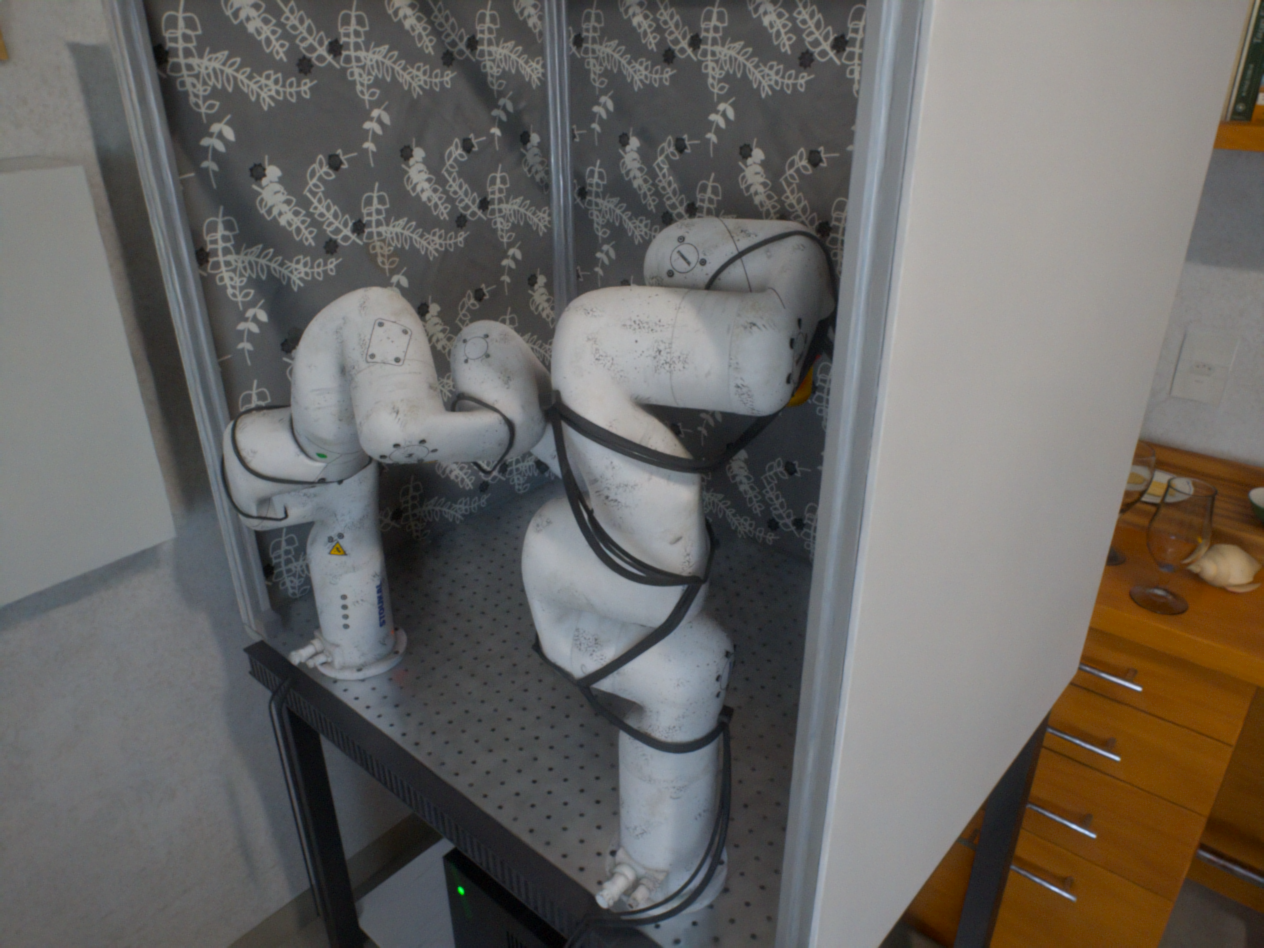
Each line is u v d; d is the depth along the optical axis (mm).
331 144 1222
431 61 1297
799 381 719
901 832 805
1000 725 973
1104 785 1425
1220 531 1406
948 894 1711
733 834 987
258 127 1144
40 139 1146
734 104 1277
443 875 1728
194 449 1421
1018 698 1000
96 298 1121
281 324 1245
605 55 1396
